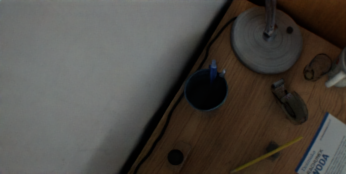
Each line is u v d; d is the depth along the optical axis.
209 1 0.479
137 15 0.273
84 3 0.188
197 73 0.423
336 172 0.418
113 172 0.471
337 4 0.431
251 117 0.480
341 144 0.432
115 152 0.427
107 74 0.279
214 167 0.464
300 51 0.486
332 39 0.544
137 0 0.256
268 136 0.464
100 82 0.273
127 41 0.283
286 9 0.561
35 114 0.195
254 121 0.477
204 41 0.602
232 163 0.461
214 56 0.527
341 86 0.448
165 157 0.483
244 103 0.490
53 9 0.161
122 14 0.246
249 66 0.496
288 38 0.493
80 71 0.229
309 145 0.444
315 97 0.470
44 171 0.244
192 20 0.447
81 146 0.301
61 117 0.234
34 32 0.155
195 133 0.488
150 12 0.296
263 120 0.475
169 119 0.499
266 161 0.451
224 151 0.470
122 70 0.307
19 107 0.172
